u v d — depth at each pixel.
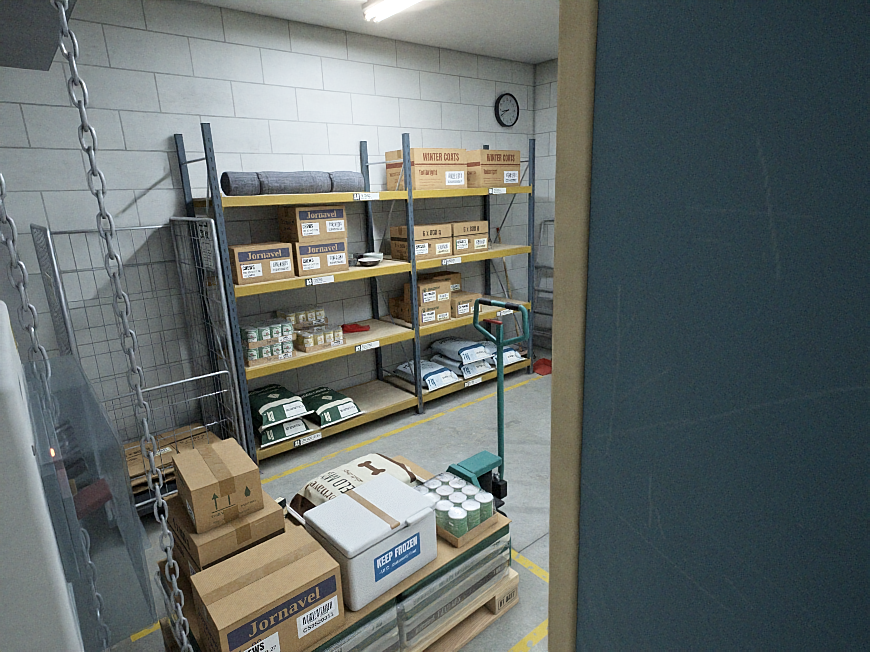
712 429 0.102
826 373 0.086
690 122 0.095
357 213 4.203
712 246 0.096
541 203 5.423
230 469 1.821
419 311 4.063
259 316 3.834
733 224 0.093
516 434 3.765
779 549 0.097
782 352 0.090
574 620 0.141
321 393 3.931
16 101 2.809
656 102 0.099
